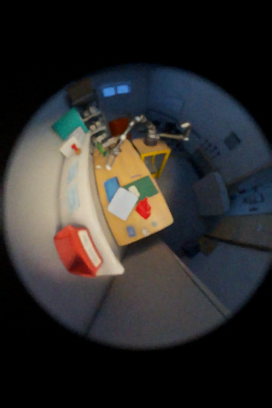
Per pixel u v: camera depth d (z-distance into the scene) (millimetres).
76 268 112
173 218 1585
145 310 64
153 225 674
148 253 543
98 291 138
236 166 425
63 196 190
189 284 117
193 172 1733
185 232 1543
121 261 554
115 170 755
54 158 130
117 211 658
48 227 101
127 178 741
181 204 1620
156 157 1771
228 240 612
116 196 666
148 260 435
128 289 192
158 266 327
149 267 348
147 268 344
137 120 300
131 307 81
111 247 546
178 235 1538
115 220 693
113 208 656
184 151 1840
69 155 209
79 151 205
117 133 1358
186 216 1588
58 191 195
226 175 841
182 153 1821
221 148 575
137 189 704
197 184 1438
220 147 584
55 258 76
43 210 91
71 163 211
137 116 269
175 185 1673
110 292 166
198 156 1350
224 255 505
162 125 1748
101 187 732
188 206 1615
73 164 208
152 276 258
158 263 357
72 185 192
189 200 1632
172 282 170
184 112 571
